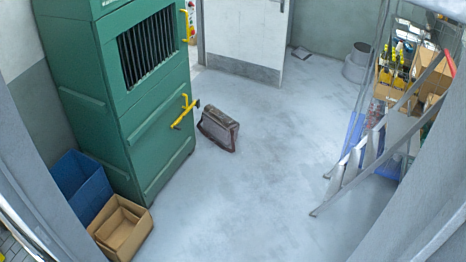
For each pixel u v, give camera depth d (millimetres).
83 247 1373
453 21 2076
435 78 1926
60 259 1221
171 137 2347
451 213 152
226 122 2730
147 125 1956
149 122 1967
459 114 209
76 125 2026
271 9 2993
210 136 2978
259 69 3523
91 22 1327
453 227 151
